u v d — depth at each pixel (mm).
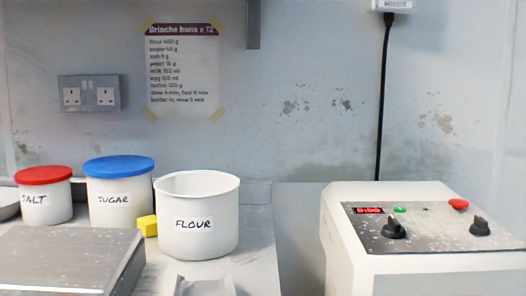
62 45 1045
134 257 715
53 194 949
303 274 1176
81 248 692
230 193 830
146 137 1094
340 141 1101
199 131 1093
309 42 1051
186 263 811
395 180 1124
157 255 839
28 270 616
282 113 1086
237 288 730
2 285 573
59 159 1104
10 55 1048
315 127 1094
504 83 1072
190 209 798
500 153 1109
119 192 913
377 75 1069
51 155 1101
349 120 1091
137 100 1075
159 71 1060
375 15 1039
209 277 764
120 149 1100
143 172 929
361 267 680
